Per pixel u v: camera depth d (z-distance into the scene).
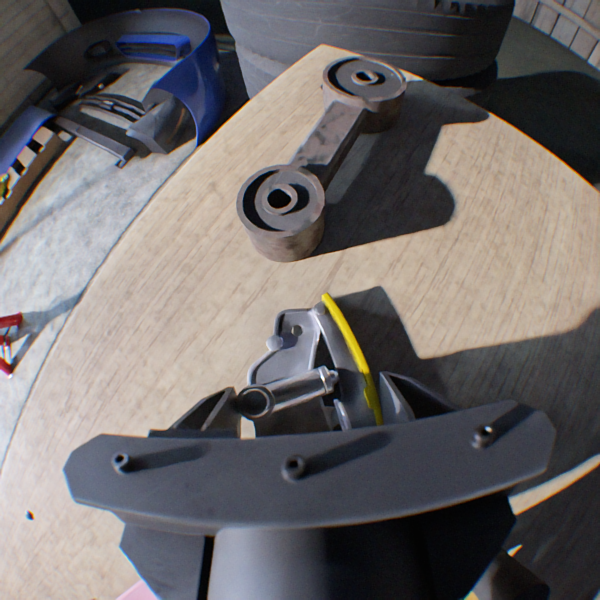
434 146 0.176
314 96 0.195
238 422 0.130
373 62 0.168
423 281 0.154
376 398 0.132
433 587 0.050
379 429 0.062
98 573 0.120
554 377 0.133
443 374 0.141
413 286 0.154
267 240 0.139
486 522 0.061
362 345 0.148
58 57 1.302
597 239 0.151
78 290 1.073
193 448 0.062
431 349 0.145
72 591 0.113
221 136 0.190
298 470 0.053
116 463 0.055
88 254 1.112
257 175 0.145
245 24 0.414
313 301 0.156
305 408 0.136
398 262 0.158
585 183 0.163
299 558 0.051
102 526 0.130
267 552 0.053
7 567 0.114
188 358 0.153
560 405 0.129
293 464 0.056
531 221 0.158
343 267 0.159
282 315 0.148
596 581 0.082
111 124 1.328
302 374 0.137
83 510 0.133
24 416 0.151
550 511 0.112
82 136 1.235
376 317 0.151
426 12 0.295
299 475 0.053
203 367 0.152
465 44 0.350
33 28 1.087
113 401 0.150
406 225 0.163
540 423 0.052
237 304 0.159
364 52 0.387
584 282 0.145
